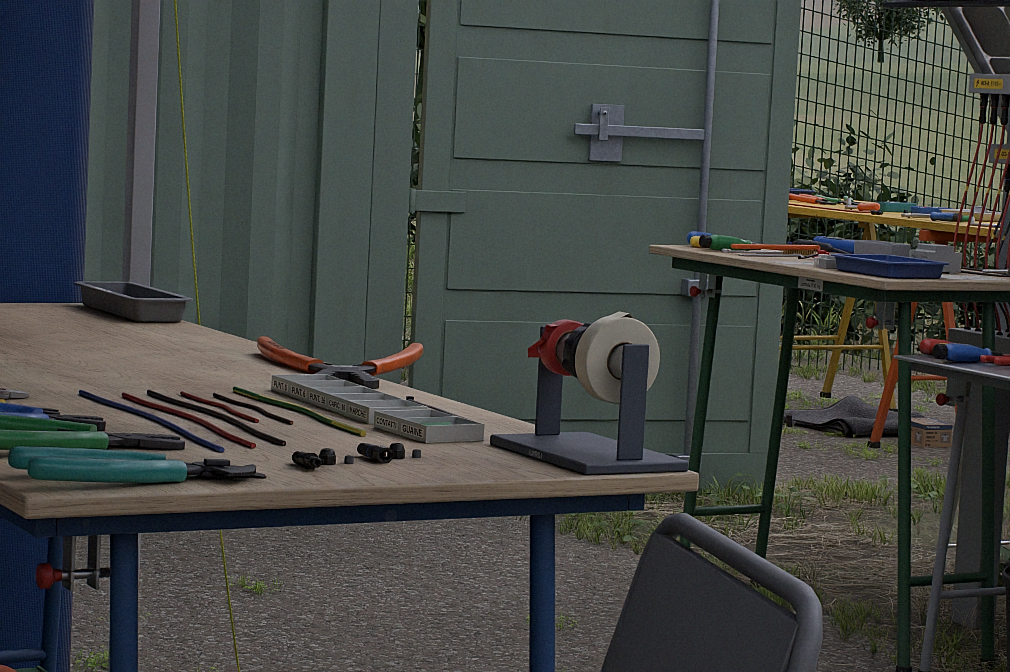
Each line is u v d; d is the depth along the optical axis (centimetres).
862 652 533.2
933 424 866.0
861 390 1030.6
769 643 200.2
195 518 238.0
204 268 660.9
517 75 694.5
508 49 693.4
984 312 523.0
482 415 295.8
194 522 238.0
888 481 756.0
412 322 695.9
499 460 260.4
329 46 667.3
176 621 528.8
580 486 252.1
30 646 427.4
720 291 574.2
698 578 219.7
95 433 252.0
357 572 591.9
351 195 675.7
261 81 658.7
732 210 720.9
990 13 592.1
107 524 233.7
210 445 258.0
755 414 731.0
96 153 640.7
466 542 638.4
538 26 694.8
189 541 620.2
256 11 656.1
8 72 409.3
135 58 421.9
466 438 272.9
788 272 526.8
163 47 644.1
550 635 261.3
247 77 658.0
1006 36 593.5
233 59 657.4
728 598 211.5
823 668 516.0
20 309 395.5
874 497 732.9
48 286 419.8
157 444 255.3
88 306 404.3
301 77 668.2
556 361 267.7
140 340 358.9
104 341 355.2
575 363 258.4
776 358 731.2
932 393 1033.1
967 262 1891.8
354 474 246.1
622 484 254.5
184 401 294.5
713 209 718.9
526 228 700.7
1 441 245.2
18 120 411.7
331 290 676.1
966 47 602.9
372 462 254.5
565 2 696.6
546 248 703.4
